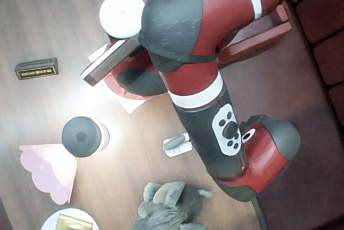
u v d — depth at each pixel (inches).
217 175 36.01
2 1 57.38
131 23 33.21
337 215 69.53
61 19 57.55
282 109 69.80
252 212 57.44
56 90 57.20
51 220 55.85
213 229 57.20
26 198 56.55
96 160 57.04
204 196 56.34
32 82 57.13
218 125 32.20
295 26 70.41
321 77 70.82
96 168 57.00
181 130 57.53
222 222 57.27
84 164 56.97
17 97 56.99
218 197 57.37
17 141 56.78
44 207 56.58
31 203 56.54
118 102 57.40
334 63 63.93
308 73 70.15
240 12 27.78
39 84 57.15
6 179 56.55
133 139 57.29
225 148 33.64
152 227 48.64
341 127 74.21
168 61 28.49
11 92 56.99
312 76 70.16
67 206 56.69
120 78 45.17
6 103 56.91
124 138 57.26
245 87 69.73
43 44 57.36
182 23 26.97
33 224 56.45
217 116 31.74
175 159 57.37
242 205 57.44
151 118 57.47
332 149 69.84
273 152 38.93
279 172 69.42
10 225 56.33
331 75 66.09
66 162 52.91
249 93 69.71
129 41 36.67
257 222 57.42
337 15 58.30
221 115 31.90
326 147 69.81
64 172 51.94
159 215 48.79
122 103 56.96
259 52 70.01
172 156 57.38
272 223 69.09
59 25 57.52
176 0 26.98
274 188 69.30
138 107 57.46
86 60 57.46
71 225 54.43
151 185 55.26
